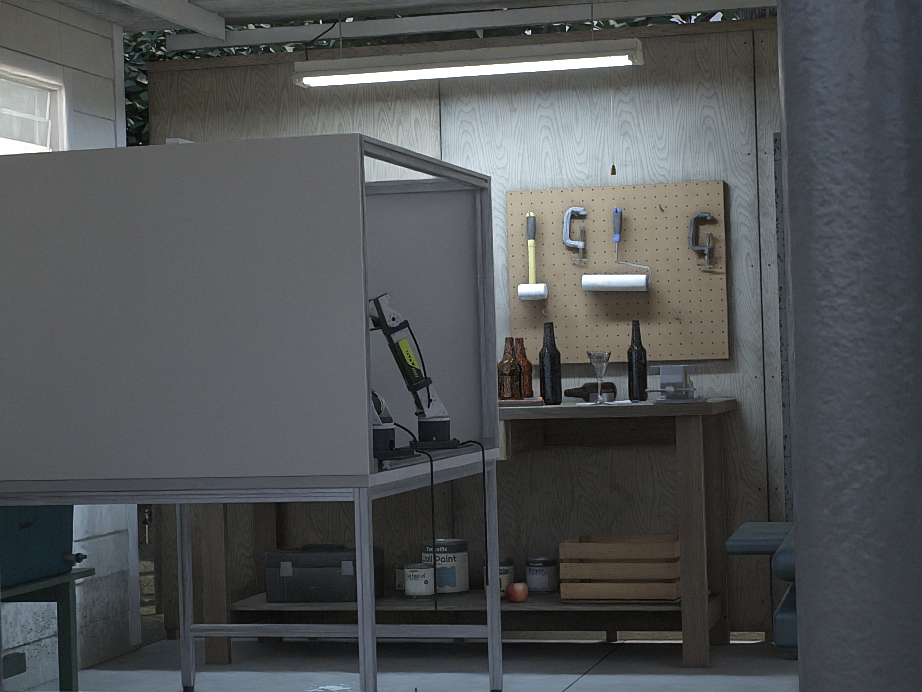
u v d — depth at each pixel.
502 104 7.496
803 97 0.676
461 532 7.533
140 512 9.351
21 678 6.692
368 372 5.047
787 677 6.468
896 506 0.663
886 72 0.665
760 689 6.255
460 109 7.536
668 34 7.338
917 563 0.664
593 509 7.409
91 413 5.203
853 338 0.665
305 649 7.448
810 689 0.680
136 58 10.739
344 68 7.088
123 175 5.182
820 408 0.672
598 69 7.406
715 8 7.340
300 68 7.129
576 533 7.425
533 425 7.231
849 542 0.667
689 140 7.323
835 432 0.669
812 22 0.672
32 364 5.246
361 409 5.019
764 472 7.254
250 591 7.741
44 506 5.982
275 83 7.718
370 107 7.624
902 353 0.664
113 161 5.189
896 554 0.663
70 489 5.225
